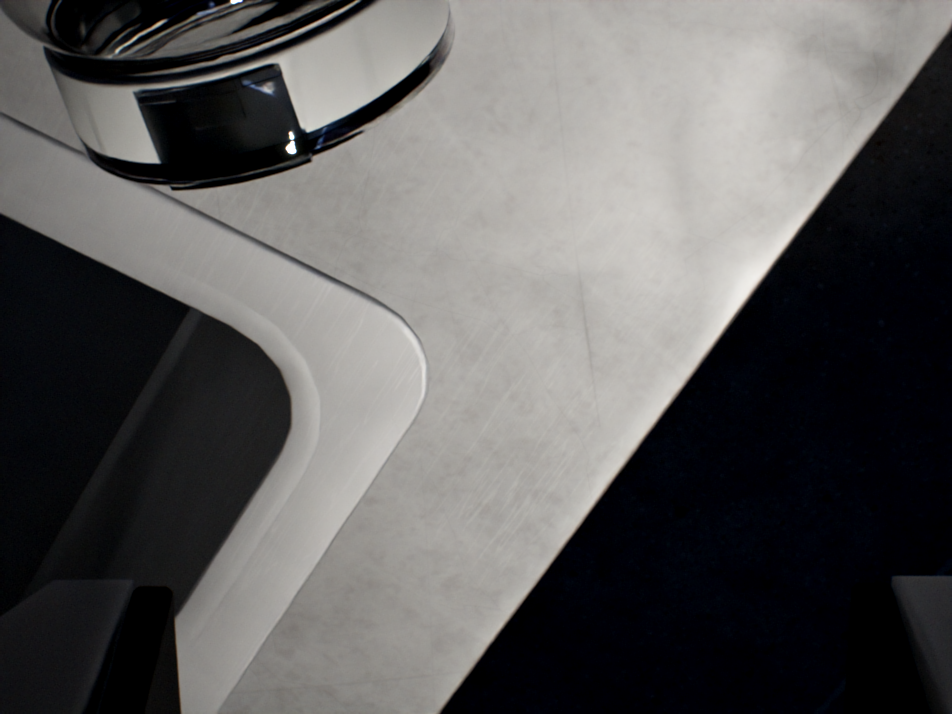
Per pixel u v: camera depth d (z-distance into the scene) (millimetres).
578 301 680
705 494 1837
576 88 642
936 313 1733
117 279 973
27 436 1020
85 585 117
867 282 1722
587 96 643
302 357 694
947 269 1711
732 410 1792
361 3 540
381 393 699
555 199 661
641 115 645
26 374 1002
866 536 1849
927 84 1631
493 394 699
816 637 1909
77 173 664
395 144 655
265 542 733
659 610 1904
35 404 1010
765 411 1790
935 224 1692
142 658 111
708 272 671
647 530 1860
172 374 986
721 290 674
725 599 1893
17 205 671
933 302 1728
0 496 1039
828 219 1695
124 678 110
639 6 627
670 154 651
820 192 655
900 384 1769
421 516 726
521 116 648
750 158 650
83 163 663
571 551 1876
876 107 639
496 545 731
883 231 1697
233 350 872
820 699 1945
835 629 1903
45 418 1014
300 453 713
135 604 116
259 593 744
